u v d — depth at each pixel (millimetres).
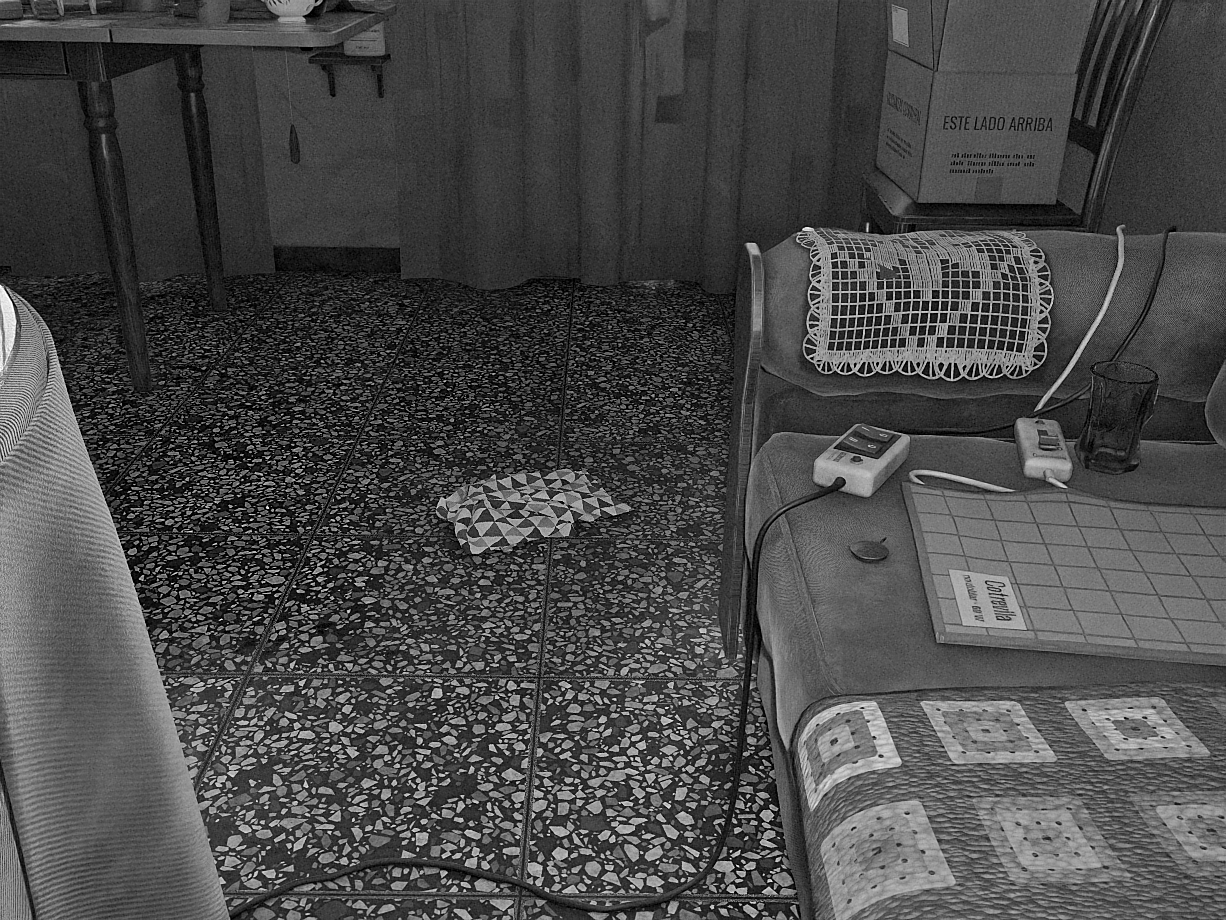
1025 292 1311
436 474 2222
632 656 1694
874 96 3024
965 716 863
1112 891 706
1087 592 1018
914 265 1338
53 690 608
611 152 3074
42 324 721
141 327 2511
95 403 2503
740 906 1273
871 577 1045
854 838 758
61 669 612
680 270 3304
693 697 1609
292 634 1729
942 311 1305
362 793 1423
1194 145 2163
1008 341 1317
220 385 2608
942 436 1331
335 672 1646
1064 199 2769
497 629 1751
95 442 2324
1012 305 1308
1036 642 941
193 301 3148
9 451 562
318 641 1714
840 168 3124
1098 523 1132
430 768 1467
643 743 1518
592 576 1894
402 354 2808
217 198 3149
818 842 787
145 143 3088
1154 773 803
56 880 629
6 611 557
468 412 2496
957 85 2190
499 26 2944
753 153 3153
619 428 2434
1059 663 930
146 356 2542
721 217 3141
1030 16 2129
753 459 1445
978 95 2199
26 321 702
